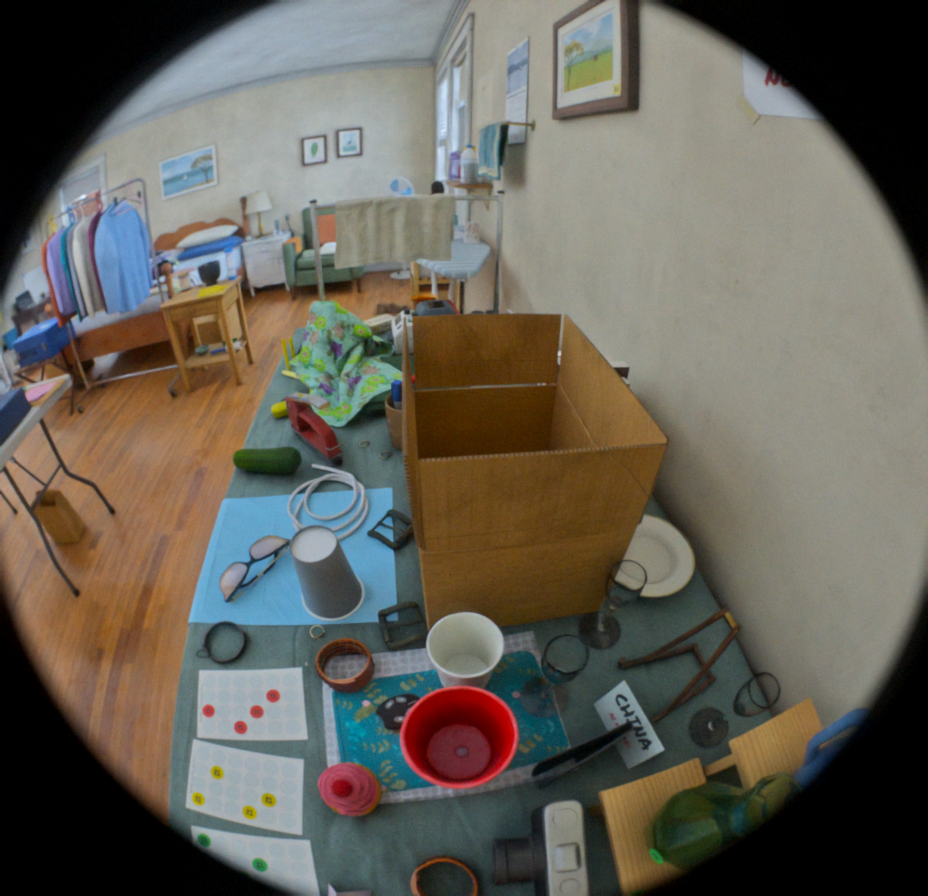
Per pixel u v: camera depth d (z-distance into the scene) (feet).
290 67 8.843
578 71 2.229
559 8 2.179
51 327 6.315
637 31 1.466
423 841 0.960
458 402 2.210
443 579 1.450
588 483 1.237
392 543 2.025
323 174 12.315
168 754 2.595
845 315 0.972
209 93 9.029
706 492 1.941
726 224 1.489
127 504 5.317
